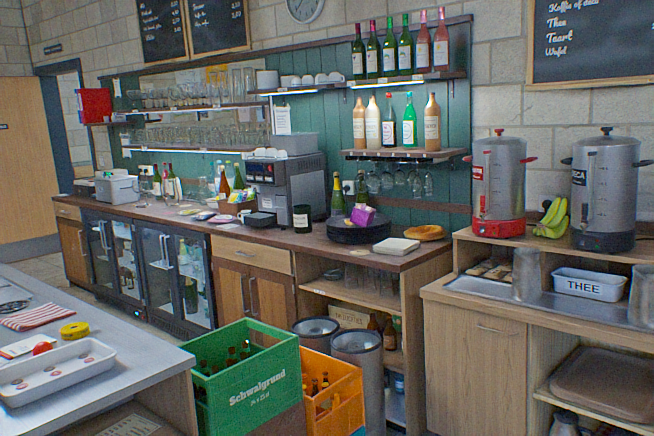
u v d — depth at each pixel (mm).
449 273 2536
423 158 2710
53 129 6517
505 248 2712
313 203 3298
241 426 1827
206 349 2044
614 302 2089
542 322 2002
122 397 1479
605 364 2295
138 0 4568
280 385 1942
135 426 1752
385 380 2889
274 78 3404
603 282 2193
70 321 1980
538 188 2545
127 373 1557
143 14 4559
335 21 3181
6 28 6200
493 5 2523
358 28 2913
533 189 2562
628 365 2277
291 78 3313
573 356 2337
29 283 2468
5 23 6189
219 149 3780
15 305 2183
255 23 3655
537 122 2489
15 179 6254
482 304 2161
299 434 2051
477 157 2302
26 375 1581
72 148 6842
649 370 2230
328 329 2721
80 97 5024
